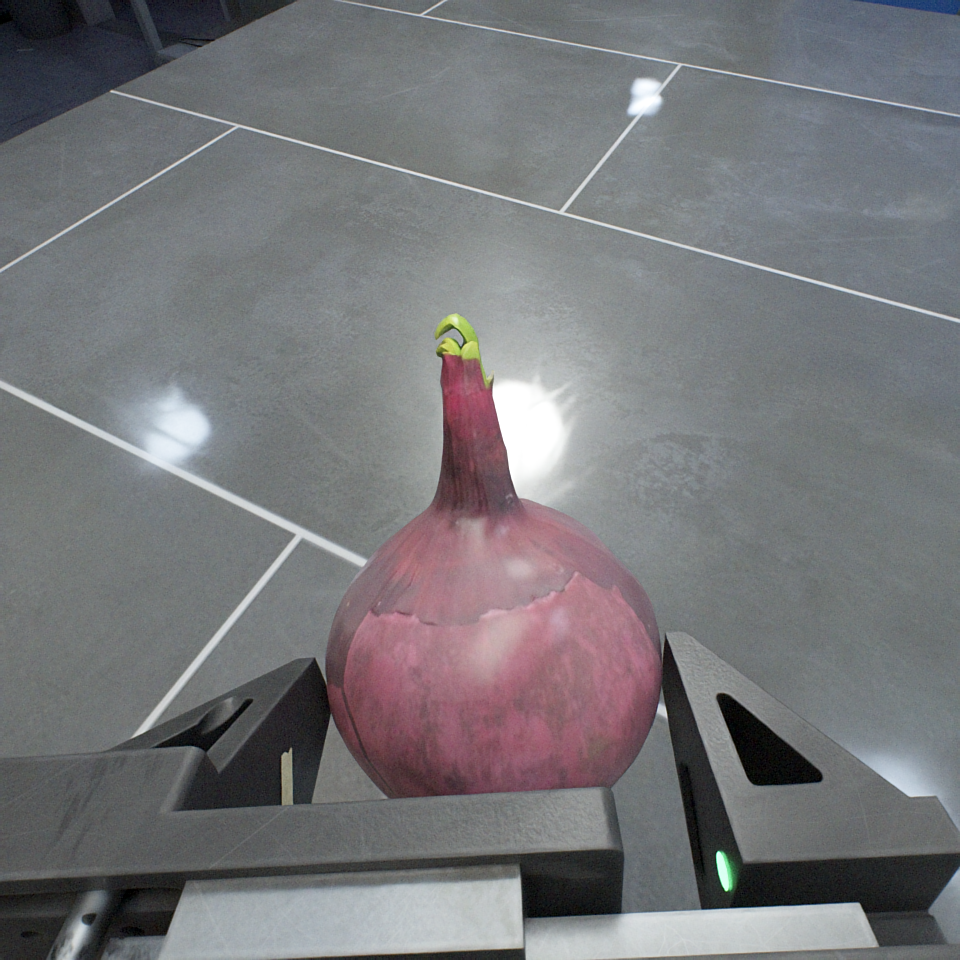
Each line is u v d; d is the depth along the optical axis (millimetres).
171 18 2967
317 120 556
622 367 361
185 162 510
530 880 71
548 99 581
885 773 229
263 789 100
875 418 336
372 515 299
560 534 119
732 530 293
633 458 320
